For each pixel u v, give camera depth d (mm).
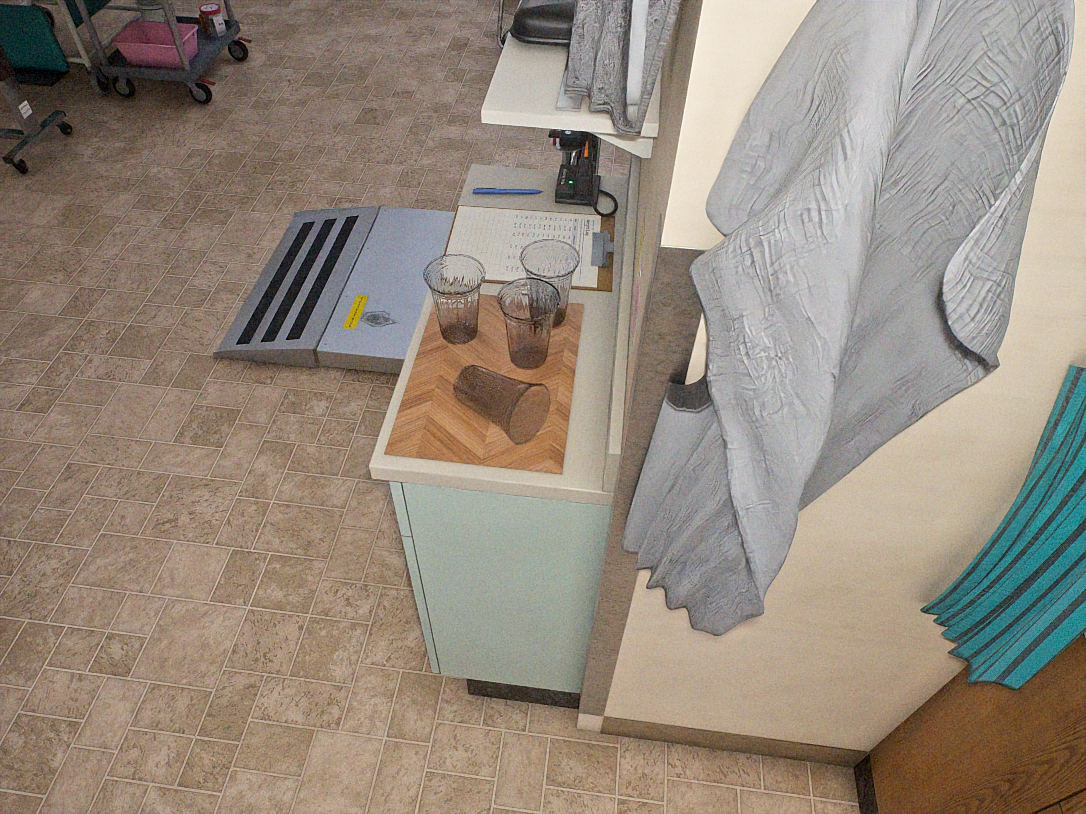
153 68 3352
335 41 3886
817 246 539
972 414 782
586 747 1628
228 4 3548
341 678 1717
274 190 2992
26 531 1954
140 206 2904
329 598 1846
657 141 916
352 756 1608
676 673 1366
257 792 1558
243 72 3644
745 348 636
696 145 597
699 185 623
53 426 2184
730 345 651
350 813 1536
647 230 927
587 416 1129
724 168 607
